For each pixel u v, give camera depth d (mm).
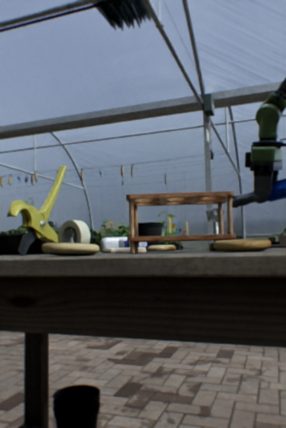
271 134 848
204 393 2096
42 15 1974
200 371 2471
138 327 409
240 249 443
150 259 370
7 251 885
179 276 360
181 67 2502
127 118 3633
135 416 1833
